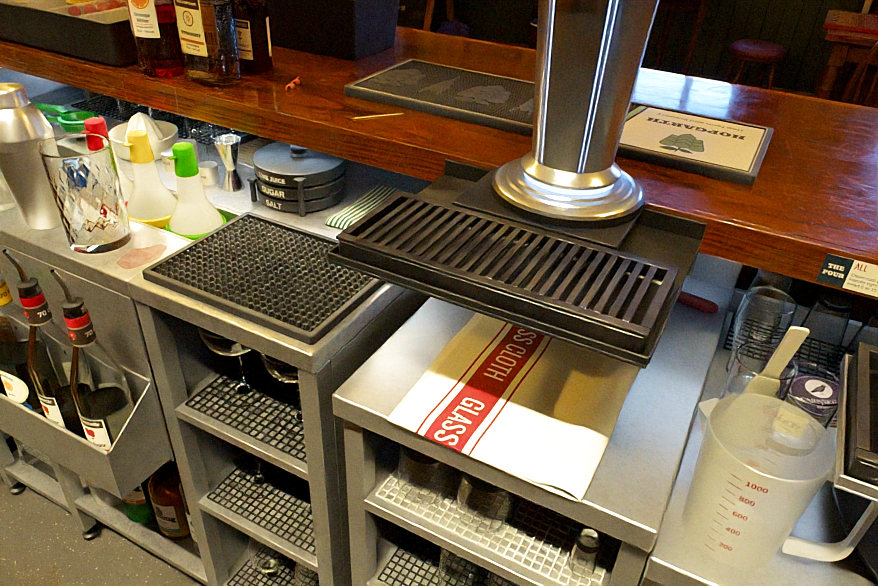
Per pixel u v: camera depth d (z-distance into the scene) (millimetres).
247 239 1007
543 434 772
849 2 3918
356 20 1168
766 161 894
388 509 926
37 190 982
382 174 1243
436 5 4586
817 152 930
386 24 1258
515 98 1037
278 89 1058
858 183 846
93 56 1120
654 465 748
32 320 966
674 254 729
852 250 700
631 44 643
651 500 707
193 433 1098
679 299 1001
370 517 977
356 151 938
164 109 1082
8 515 1593
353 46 1194
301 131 968
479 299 630
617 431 789
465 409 801
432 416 787
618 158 881
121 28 1088
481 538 888
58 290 1021
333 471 948
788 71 4234
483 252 665
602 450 753
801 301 1202
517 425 782
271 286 911
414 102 997
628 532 692
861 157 921
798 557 704
